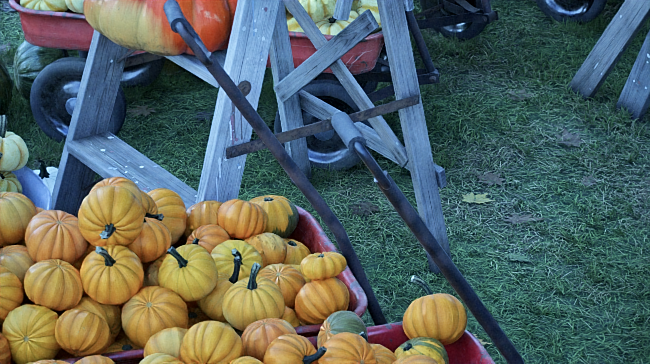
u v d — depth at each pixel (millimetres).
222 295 2568
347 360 2316
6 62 4351
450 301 2482
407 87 3190
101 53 3264
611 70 4139
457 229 3574
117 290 2489
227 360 2313
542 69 4387
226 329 2325
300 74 3450
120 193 2533
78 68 3792
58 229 2549
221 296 2568
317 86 3709
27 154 3144
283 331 2382
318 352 2304
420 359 2322
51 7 3760
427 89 4230
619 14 4050
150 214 2707
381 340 2546
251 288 2517
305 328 2543
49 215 2570
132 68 4185
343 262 2571
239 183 3014
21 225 2632
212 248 2714
